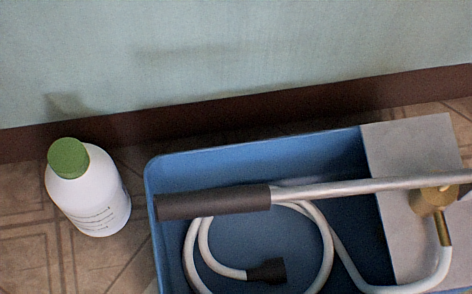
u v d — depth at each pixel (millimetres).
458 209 692
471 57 776
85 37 598
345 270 824
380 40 697
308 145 746
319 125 881
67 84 677
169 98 748
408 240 682
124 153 864
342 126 881
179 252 825
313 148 758
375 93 833
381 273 824
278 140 715
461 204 693
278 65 714
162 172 750
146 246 832
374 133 713
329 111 865
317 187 583
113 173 712
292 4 602
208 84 730
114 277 820
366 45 703
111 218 772
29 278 817
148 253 829
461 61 782
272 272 793
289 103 818
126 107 752
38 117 740
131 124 800
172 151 867
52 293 813
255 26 628
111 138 832
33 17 555
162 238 812
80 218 737
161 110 776
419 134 714
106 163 705
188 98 757
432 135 714
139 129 819
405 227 685
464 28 703
